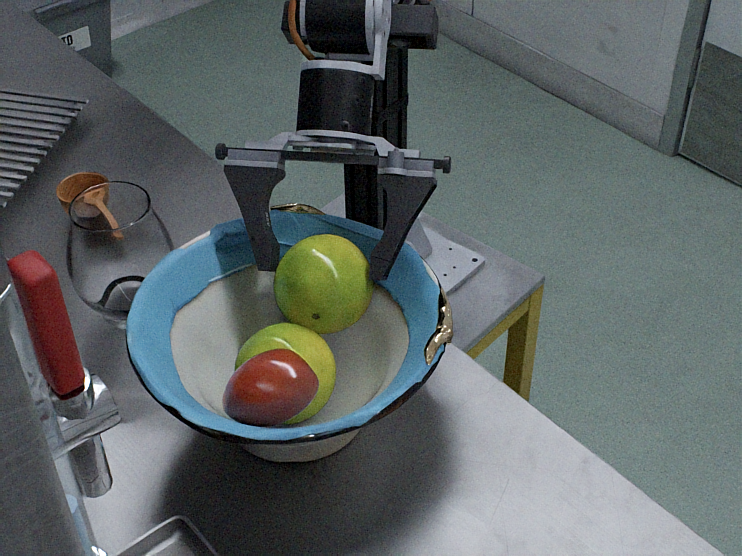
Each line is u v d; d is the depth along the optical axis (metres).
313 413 0.779
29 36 1.278
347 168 1.431
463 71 2.903
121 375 0.865
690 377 2.059
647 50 2.509
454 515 0.759
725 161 2.484
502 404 0.835
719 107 2.427
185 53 2.999
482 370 0.862
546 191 2.501
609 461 1.912
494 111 2.755
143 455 0.804
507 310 1.531
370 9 0.767
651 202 2.464
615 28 2.555
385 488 0.777
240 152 0.804
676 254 2.327
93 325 0.909
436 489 0.776
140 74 2.920
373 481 0.782
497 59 2.914
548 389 2.042
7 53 1.249
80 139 1.115
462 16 2.946
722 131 2.452
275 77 2.896
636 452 1.926
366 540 0.745
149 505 0.770
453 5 2.973
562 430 0.815
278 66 2.938
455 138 2.668
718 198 2.471
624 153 2.608
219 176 1.063
